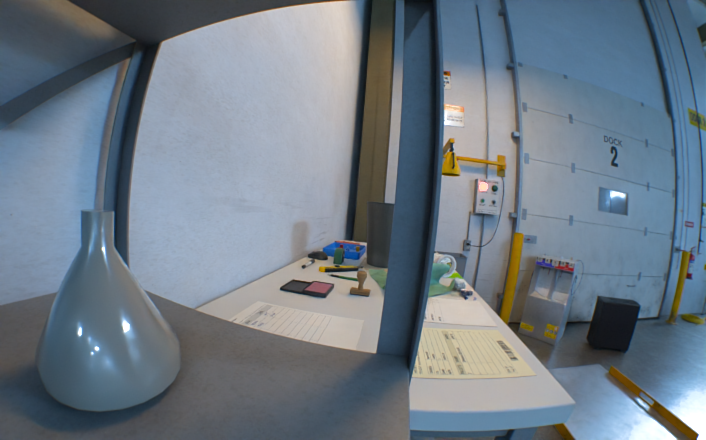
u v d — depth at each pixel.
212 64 0.514
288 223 1.139
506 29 2.451
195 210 0.557
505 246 2.628
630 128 2.130
